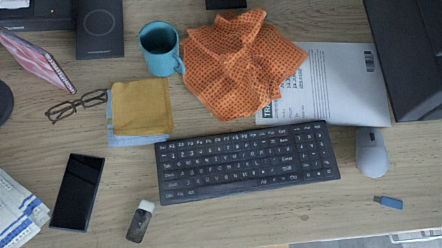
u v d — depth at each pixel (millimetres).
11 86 827
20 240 712
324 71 881
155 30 814
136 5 916
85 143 793
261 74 825
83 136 798
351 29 926
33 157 777
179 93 843
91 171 764
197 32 878
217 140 793
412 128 845
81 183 755
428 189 799
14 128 795
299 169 785
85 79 842
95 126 806
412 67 764
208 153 782
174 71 851
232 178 767
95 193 751
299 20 927
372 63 895
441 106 762
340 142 824
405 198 790
